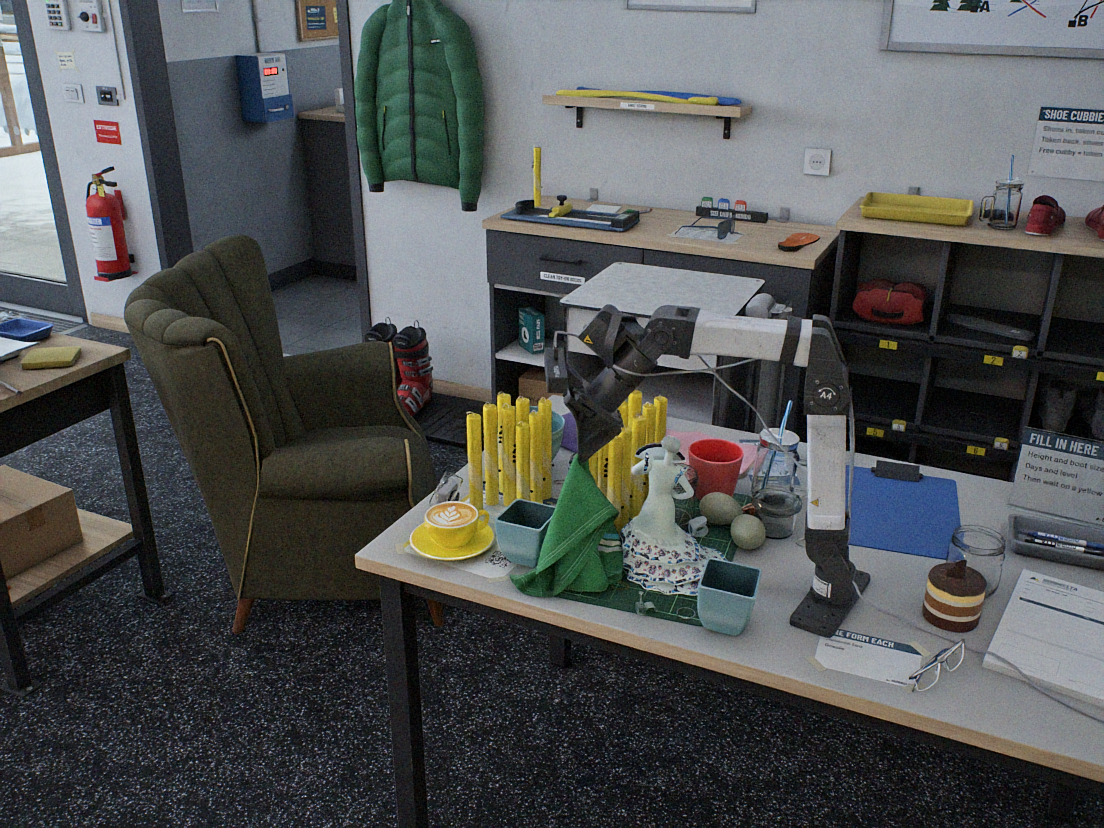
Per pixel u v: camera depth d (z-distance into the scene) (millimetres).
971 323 3037
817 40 3161
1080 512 1877
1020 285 3145
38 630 2777
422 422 4035
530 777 2290
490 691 2559
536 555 1693
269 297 3035
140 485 2779
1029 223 2805
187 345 2306
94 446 3829
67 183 4808
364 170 3920
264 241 5517
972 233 2815
